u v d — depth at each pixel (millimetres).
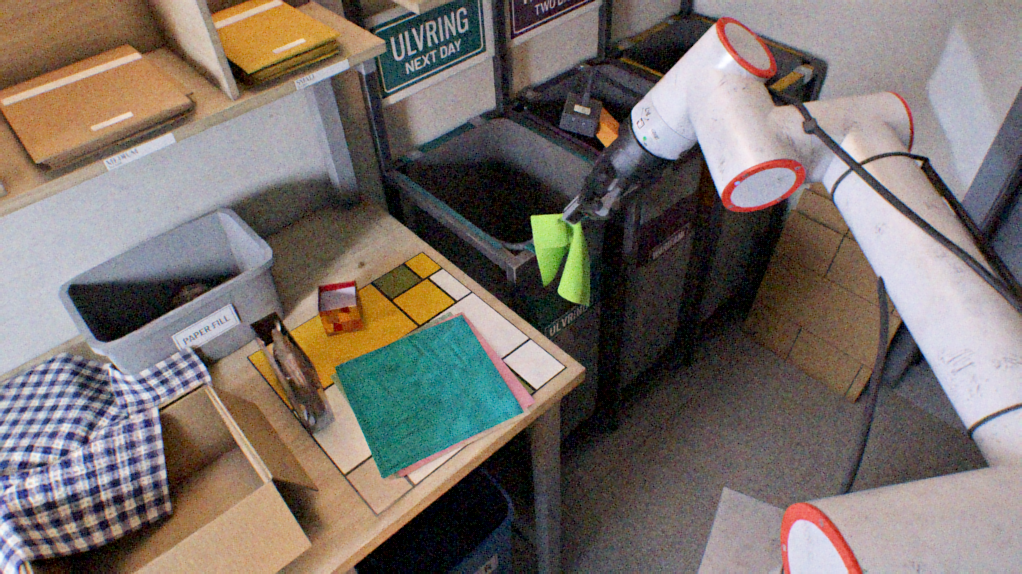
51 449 1050
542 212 1731
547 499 1435
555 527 1556
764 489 1937
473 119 1642
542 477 1384
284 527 853
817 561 461
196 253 1256
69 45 998
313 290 1300
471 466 1042
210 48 914
